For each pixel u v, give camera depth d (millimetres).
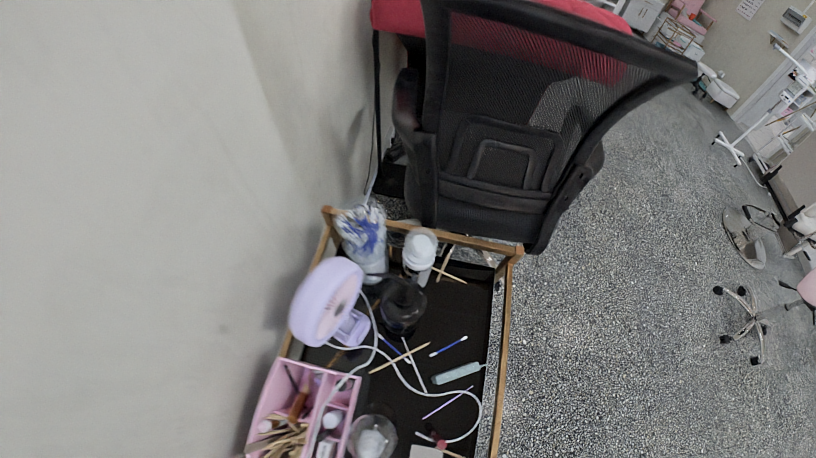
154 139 154
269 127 293
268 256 357
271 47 395
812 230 1010
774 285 1391
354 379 416
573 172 586
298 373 390
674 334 1162
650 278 1308
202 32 162
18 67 59
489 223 680
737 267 1423
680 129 2166
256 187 298
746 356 1116
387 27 625
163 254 184
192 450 228
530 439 919
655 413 973
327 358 431
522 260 1287
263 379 392
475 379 436
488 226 682
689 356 1108
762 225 1389
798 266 1531
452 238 451
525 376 1035
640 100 404
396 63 1305
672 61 279
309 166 670
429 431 392
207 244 235
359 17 701
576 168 578
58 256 101
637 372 1062
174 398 205
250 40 342
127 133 132
